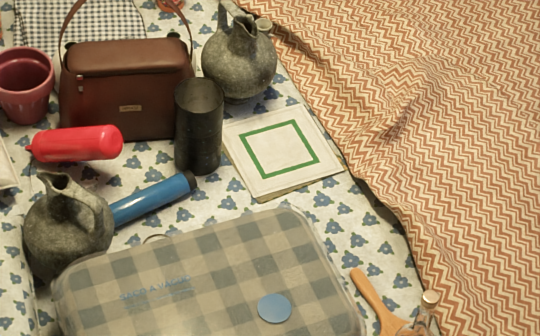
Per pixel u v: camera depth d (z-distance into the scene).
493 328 1.953
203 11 2.507
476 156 2.244
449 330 1.936
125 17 2.456
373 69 2.395
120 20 2.448
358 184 2.184
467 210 2.145
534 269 2.058
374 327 1.957
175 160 2.170
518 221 2.136
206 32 2.459
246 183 2.160
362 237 2.094
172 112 2.164
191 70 2.153
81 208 1.887
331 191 2.167
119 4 2.476
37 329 1.824
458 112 2.329
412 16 2.511
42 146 2.107
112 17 2.450
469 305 1.955
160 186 2.084
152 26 2.460
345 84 2.295
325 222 2.112
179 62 2.098
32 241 1.871
